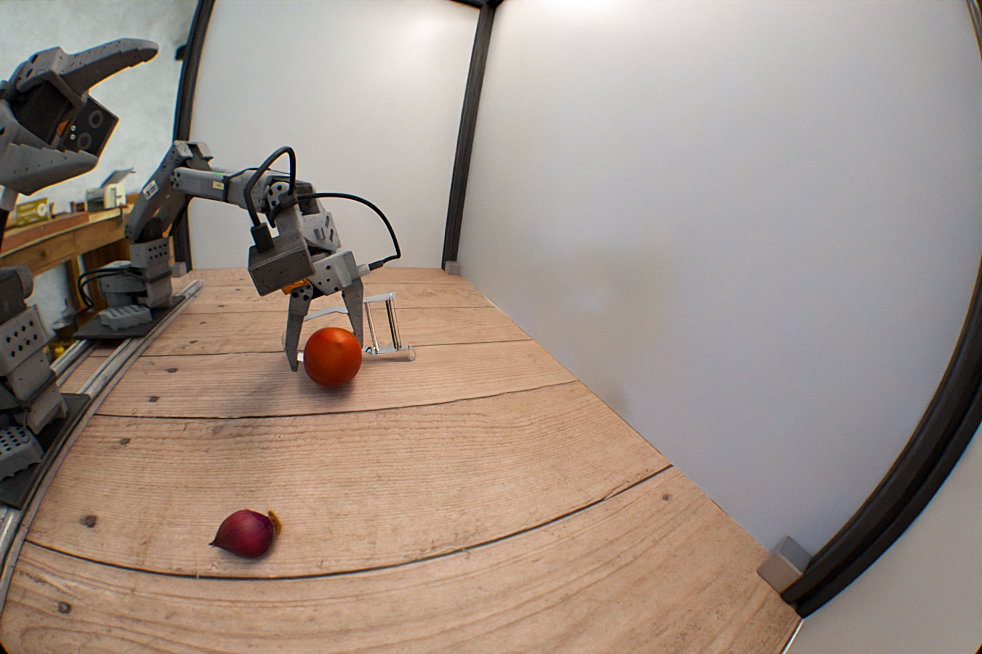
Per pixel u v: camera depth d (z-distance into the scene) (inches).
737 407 7.99
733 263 8.10
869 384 4.38
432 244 29.83
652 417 11.07
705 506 8.17
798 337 6.31
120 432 5.95
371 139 23.62
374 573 5.55
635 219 11.58
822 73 4.20
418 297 22.44
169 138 78.66
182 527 4.66
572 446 10.66
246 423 8.62
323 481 7.56
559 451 10.36
